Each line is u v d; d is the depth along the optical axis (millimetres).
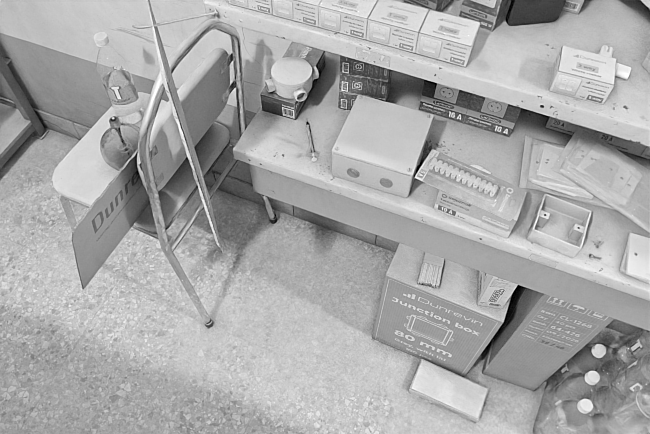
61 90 1955
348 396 1656
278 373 1693
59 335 1752
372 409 1636
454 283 1371
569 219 1018
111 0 1479
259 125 1140
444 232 1078
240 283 1854
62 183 1489
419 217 1039
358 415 1627
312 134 1128
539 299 1248
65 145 2169
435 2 778
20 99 2020
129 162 1174
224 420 1617
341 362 1712
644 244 973
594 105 712
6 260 1895
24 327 1765
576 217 1015
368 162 998
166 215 1438
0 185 2065
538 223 1004
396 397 1655
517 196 973
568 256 977
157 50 836
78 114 2043
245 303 1816
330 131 1132
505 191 979
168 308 1805
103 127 1596
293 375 1690
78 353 1721
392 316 1560
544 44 774
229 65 1367
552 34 786
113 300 1818
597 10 816
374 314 1797
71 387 1664
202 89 1279
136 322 1778
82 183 1490
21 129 2082
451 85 764
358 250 1923
